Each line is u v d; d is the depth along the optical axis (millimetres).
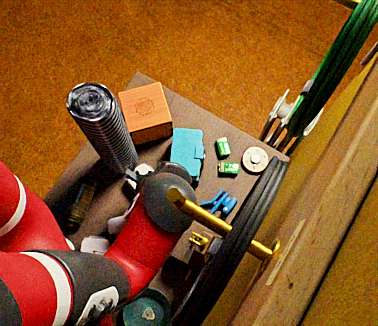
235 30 2083
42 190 1856
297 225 294
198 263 853
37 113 1952
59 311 366
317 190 298
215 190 1028
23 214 587
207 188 1029
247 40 2069
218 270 308
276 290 252
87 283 421
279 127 1400
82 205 972
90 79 2002
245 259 759
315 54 2054
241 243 310
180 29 2080
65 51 2039
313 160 640
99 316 446
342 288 218
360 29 367
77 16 2092
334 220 263
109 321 935
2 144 1910
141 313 946
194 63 2032
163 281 970
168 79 2007
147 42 2059
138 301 953
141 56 2038
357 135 279
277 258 295
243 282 605
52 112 1954
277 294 250
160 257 634
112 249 637
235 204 999
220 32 2079
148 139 1041
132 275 604
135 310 947
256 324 247
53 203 1014
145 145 1057
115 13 2100
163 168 739
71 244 955
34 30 2068
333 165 294
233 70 2025
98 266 473
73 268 408
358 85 639
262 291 278
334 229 261
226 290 766
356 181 270
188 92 1991
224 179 1036
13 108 1957
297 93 1997
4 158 1893
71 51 2040
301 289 251
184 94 1988
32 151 1903
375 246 208
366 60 702
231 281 773
